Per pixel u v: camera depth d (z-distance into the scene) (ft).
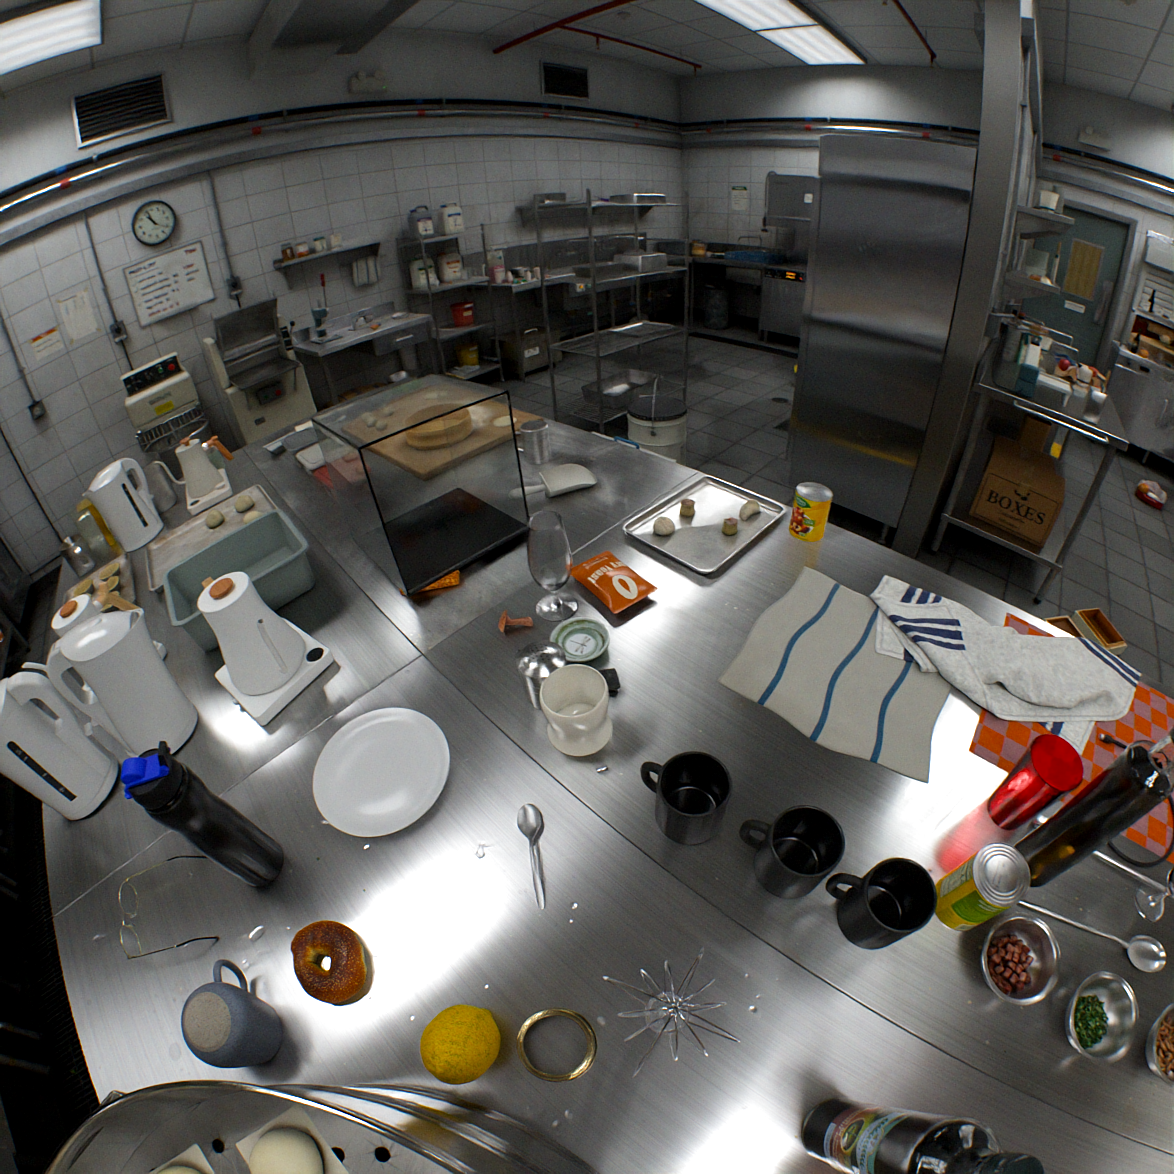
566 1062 1.216
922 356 5.616
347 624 2.895
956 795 1.857
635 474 4.141
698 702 2.392
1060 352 8.099
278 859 1.704
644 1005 1.369
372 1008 1.317
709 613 2.861
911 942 1.417
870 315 5.819
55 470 7.161
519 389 13.706
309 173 8.754
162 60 4.836
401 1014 1.313
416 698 2.459
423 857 1.812
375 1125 0.606
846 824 1.841
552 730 2.151
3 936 2.423
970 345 5.091
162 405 7.322
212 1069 0.995
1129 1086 0.688
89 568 3.521
